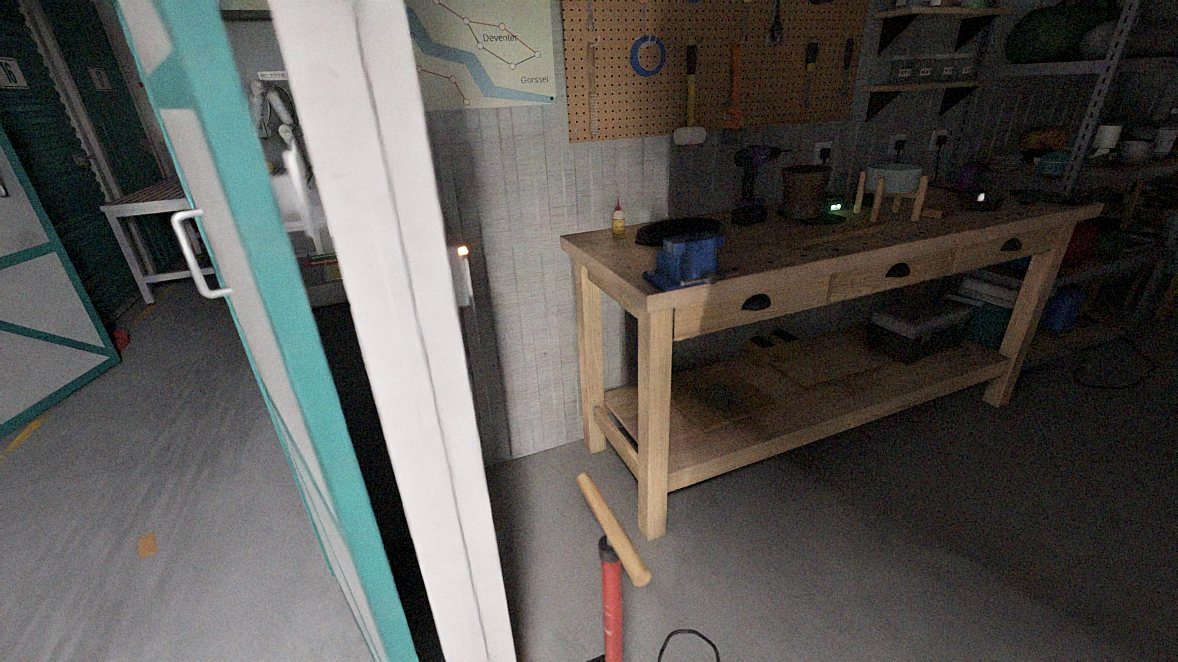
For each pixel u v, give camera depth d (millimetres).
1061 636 1339
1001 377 2207
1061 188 2004
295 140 4408
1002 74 2112
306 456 885
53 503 1954
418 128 556
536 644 1379
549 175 1674
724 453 1682
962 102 2265
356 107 516
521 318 1833
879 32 1953
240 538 1758
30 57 3298
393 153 556
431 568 806
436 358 670
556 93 1583
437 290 635
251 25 4985
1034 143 2306
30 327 2505
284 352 608
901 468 1932
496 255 1708
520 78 1523
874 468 1938
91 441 2309
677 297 1268
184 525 1824
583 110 1612
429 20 1378
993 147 2450
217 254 1021
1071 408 2224
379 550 784
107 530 1817
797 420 1827
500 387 1918
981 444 2036
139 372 2891
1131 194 2702
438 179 1547
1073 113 2591
